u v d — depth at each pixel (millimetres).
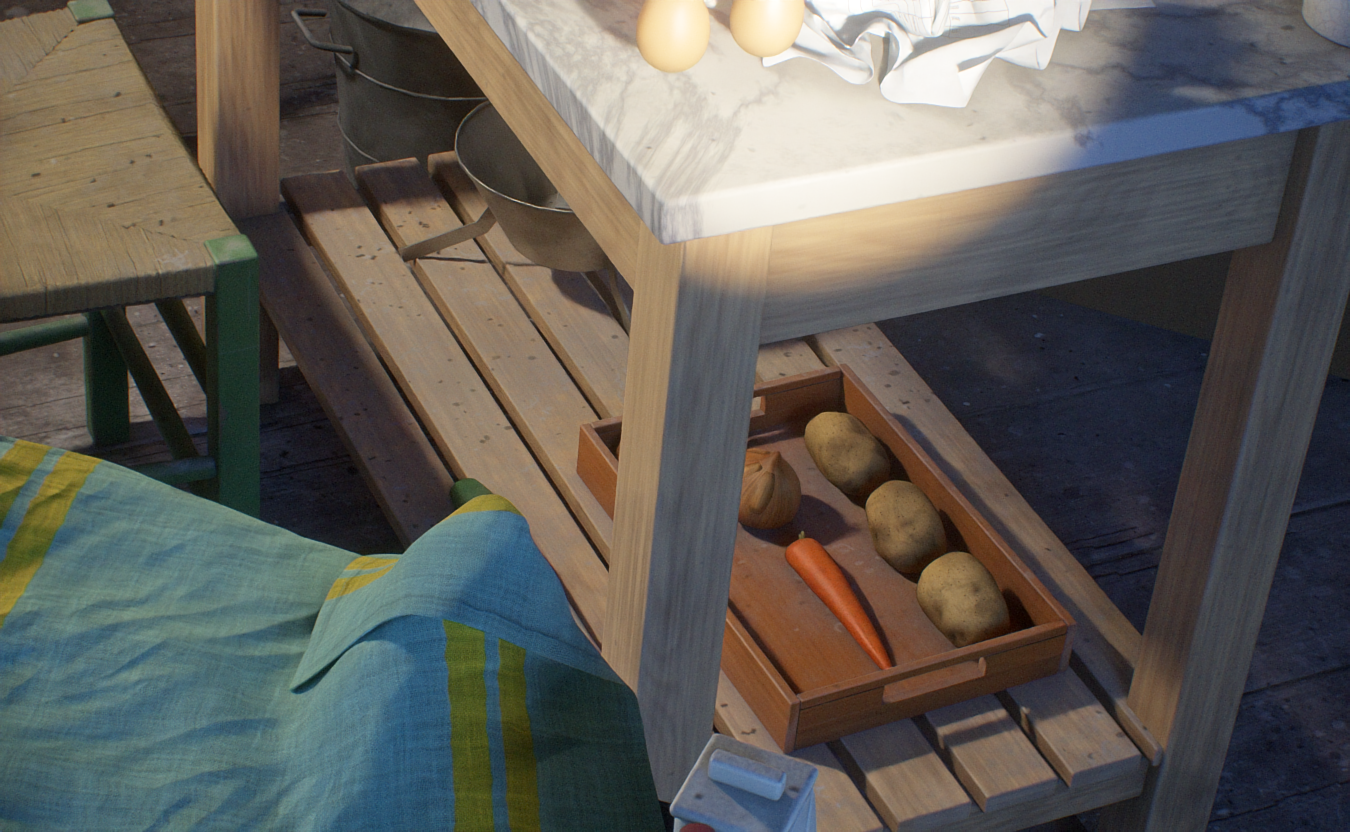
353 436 2378
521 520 1179
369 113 2912
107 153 2267
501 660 1153
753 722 2140
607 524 2314
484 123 2560
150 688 1167
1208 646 2097
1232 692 2143
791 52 1702
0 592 1213
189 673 1174
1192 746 2161
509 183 2581
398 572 1164
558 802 1150
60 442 2693
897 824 2072
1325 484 2807
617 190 1786
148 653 1182
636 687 1864
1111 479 2784
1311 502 2783
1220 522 2026
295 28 3356
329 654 1170
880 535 2272
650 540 1792
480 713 1141
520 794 1137
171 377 2791
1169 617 2112
